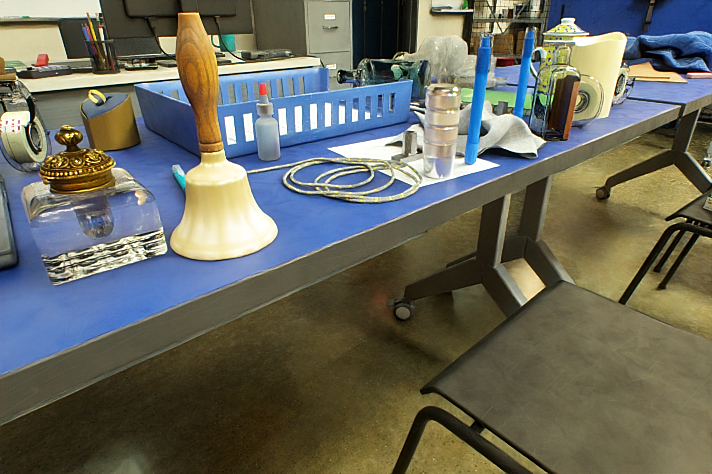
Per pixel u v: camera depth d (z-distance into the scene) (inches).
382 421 43.94
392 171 19.00
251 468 39.51
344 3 121.76
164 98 22.77
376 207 16.09
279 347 53.78
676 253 73.85
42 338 9.70
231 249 12.75
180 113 21.67
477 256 46.41
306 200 16.74
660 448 20.92
